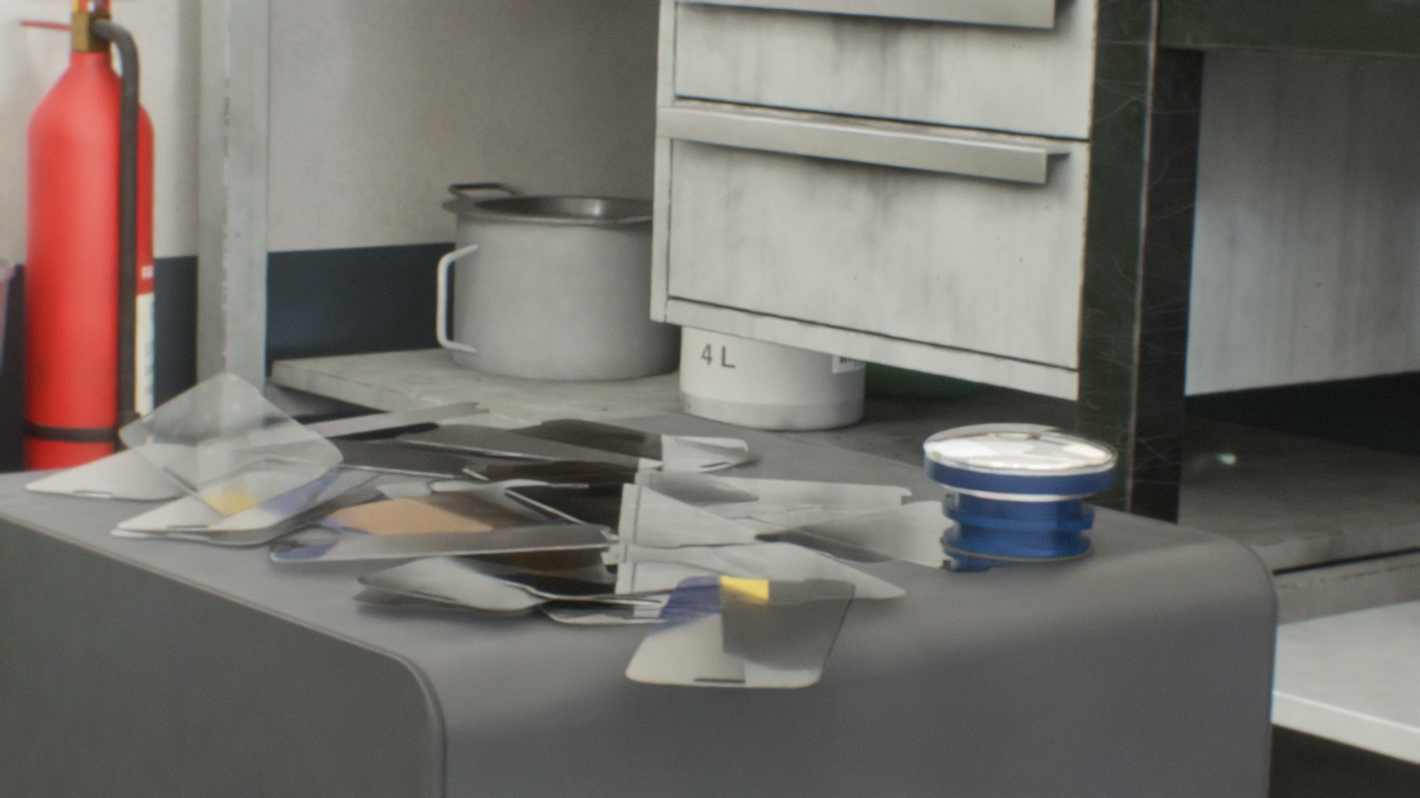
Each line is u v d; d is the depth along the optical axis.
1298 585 2.418
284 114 3.334
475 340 3.178
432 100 3.450
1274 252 2.413
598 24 3.578
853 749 1.175
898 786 1.191
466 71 3.473
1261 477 2.737
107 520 1.284
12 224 3.152
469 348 3.171
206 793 1.173
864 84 2.472
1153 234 2.040
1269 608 1.308
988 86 2.372
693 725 1.125
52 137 2.961
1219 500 2.623
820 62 2.507
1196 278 2.361
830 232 2.512
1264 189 2.396
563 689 1.091
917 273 2.442
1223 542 1.318
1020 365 2.367
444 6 3.443
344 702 1.098
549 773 1.088
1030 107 2.341
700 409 2.908
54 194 2.968
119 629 1.215
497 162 3.515
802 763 1.160
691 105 2.628
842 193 2.499
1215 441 2.915
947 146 2.368
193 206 3.279
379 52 3.398
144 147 2.993
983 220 2.385
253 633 1.141
